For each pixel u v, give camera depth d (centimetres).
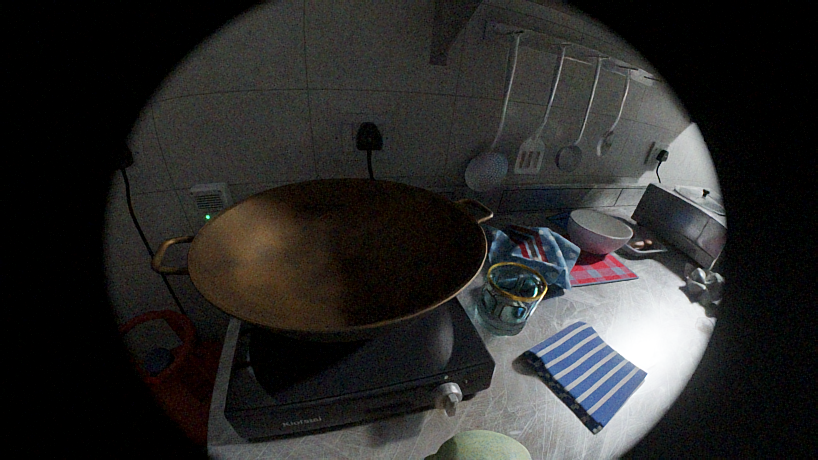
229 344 35.0
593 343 38.5
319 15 39.9
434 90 53.6
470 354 30.2
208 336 79.1
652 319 44.4
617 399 30.7
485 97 57.2
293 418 24.5
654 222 72.4
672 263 61.4
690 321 43.9
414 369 28.1
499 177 67.0
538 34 50.0
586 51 54.4
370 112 53.1
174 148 46.0
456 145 62.7
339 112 51.5
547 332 41.2
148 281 61.3
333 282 38.2
